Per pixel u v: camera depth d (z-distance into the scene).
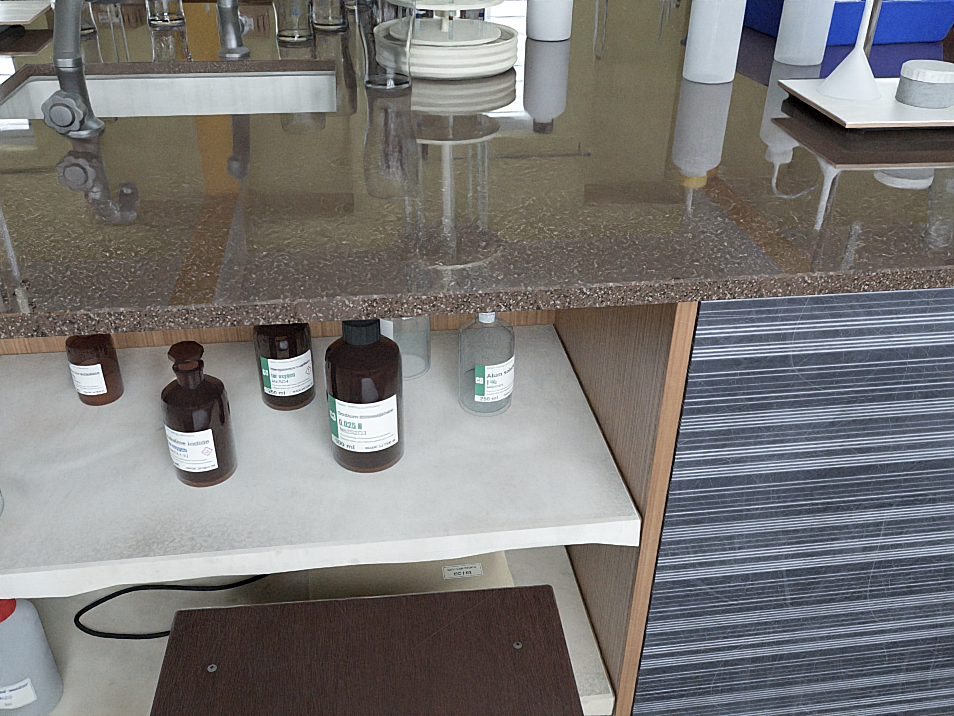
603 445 0.969
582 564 1.134
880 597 0.976
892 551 0.939
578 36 1.558
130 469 0.921
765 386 0.798
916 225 0.822
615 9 1.801
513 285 0.701
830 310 0.764
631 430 0.888
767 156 0.992
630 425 0.890
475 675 0.716
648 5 1.848
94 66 1.335
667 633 0.957
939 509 0.915
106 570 0.803
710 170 0.948
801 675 1.030
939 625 1.018
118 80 1.354
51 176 0.902
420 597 0.788
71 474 0.912
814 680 1.039
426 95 1.198
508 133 1.053
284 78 1.387
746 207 0.855
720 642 0.978
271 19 1.654
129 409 1.016
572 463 0.941
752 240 0.786
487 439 0.975
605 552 1.017
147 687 1.009
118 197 0.854
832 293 0.741
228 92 1.386
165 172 0.917
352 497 0.888
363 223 0.807
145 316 0.663
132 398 1.035
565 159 0.972
